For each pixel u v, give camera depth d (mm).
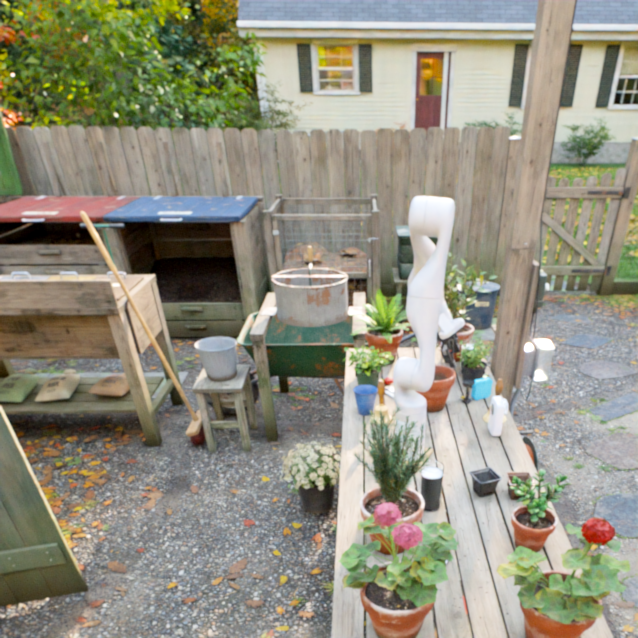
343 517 1574
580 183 5316
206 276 5026
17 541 2160
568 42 1710
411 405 1671
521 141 1907
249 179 5180
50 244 4588
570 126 15622
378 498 1439
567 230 5573
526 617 1136
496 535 1513
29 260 4444
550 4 1645
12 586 2280
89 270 4507
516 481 1360
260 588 2457
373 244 4495
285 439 3497
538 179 1929
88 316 2991
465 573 1394
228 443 3453
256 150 5039
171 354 3657
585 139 15500
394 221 5445
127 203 4698
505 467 1786
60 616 2317
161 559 2603
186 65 22258
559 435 3560
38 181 5132
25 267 4476
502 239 5581
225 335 4882
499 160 5153
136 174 5123
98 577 2510
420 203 1394
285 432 3567
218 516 2861
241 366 3341
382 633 1189
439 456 1838
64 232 5037
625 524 2820
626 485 3112
